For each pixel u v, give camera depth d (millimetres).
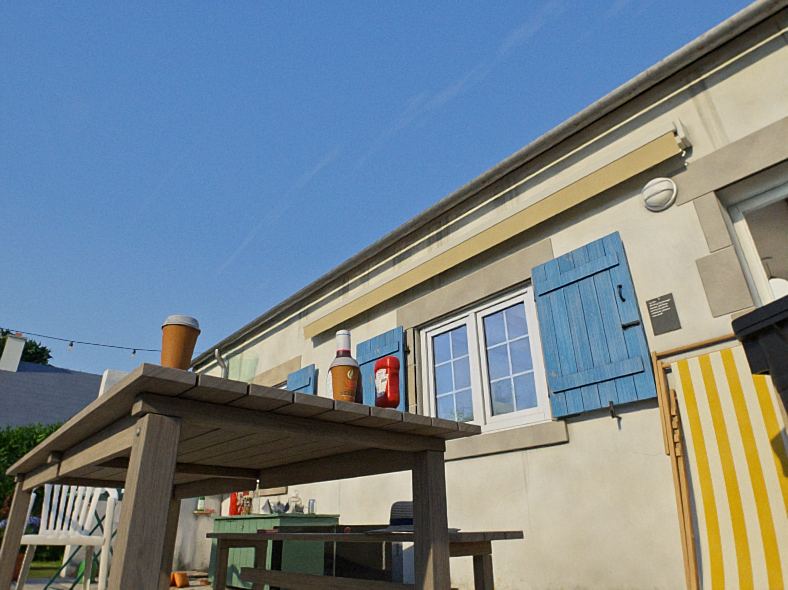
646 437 2555
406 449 1405
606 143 3258
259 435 1399
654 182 2812
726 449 2161
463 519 3282
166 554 2698
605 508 2608
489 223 3657
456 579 3184
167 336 971
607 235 2975
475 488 3282
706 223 2617
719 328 2434
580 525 2683
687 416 2352
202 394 981
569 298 3059
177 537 5559
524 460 3065
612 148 3212
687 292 2603
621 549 2485
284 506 3786
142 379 883
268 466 2062
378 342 4403
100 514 5128
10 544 2254
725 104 2711
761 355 1608
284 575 2409
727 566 1924
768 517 1918
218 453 1715
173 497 2826
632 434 2615
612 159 3006
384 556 2961
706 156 2713
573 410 2829
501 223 3584
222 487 2380
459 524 3294
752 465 2055
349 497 4230
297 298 5529
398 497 3793
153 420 945
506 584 2910
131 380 901
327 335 5237
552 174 3538
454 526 3320
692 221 2684
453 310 3922
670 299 2658
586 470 2749
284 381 5674
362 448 1636
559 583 2674
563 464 2863
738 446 2129
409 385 4049
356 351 4614
